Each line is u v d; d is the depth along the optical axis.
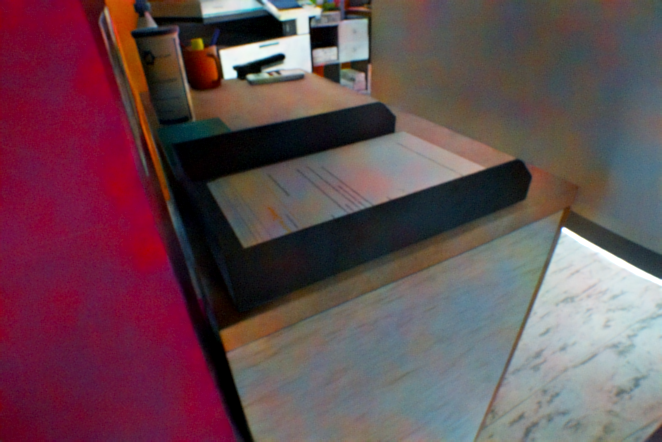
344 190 0.446
